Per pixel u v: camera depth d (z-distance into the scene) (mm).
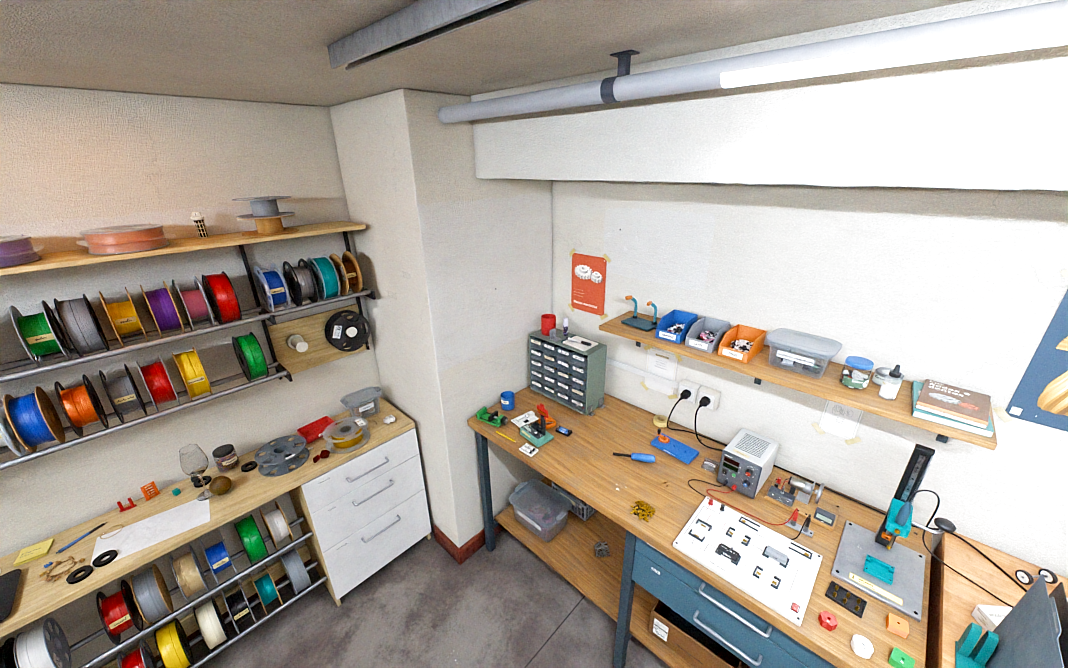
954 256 1127
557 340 2010
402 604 2046
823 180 896
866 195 1218
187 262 1565
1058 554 1157
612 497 1503
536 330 2221
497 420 1911
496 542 2369
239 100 1557
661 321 1623
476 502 2224
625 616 1610
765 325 1522
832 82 839
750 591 1153
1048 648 772
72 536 1459
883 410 1129
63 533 1472
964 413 1058
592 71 1179
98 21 703
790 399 1538
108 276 1420
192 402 1527
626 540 1475
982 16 593
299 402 2011
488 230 1798
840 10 722
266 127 1636
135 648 1735
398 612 2010
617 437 1827
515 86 1390
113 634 1431
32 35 769
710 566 1226
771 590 1154
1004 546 1233
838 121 850
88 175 1328
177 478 1721
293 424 2017
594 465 1662
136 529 1482
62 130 1266
